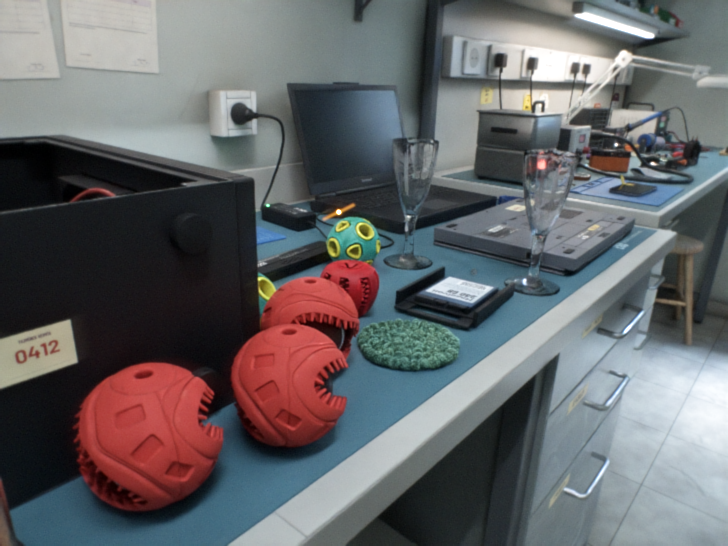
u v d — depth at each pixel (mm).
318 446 406
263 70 1062
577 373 840
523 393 742
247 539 325
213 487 362
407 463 403
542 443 791
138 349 375
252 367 370
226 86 1008
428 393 479
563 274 779
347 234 735
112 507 342
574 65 2001
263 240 887
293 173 1160
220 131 983
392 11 1304
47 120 792
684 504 1533
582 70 2101
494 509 826
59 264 321
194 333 407
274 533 330
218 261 407
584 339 821
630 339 1102
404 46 1371
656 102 2770
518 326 616
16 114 759
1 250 295
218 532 327
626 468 1672
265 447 403
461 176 1489
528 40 1791
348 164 1163
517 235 866
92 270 337
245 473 376
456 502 929
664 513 1498
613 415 1169
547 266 790
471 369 526
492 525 836
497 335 593
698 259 2823
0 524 234
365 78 1291
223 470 378
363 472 384
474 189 1409
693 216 2789
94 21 805
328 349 387
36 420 334
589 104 2369
